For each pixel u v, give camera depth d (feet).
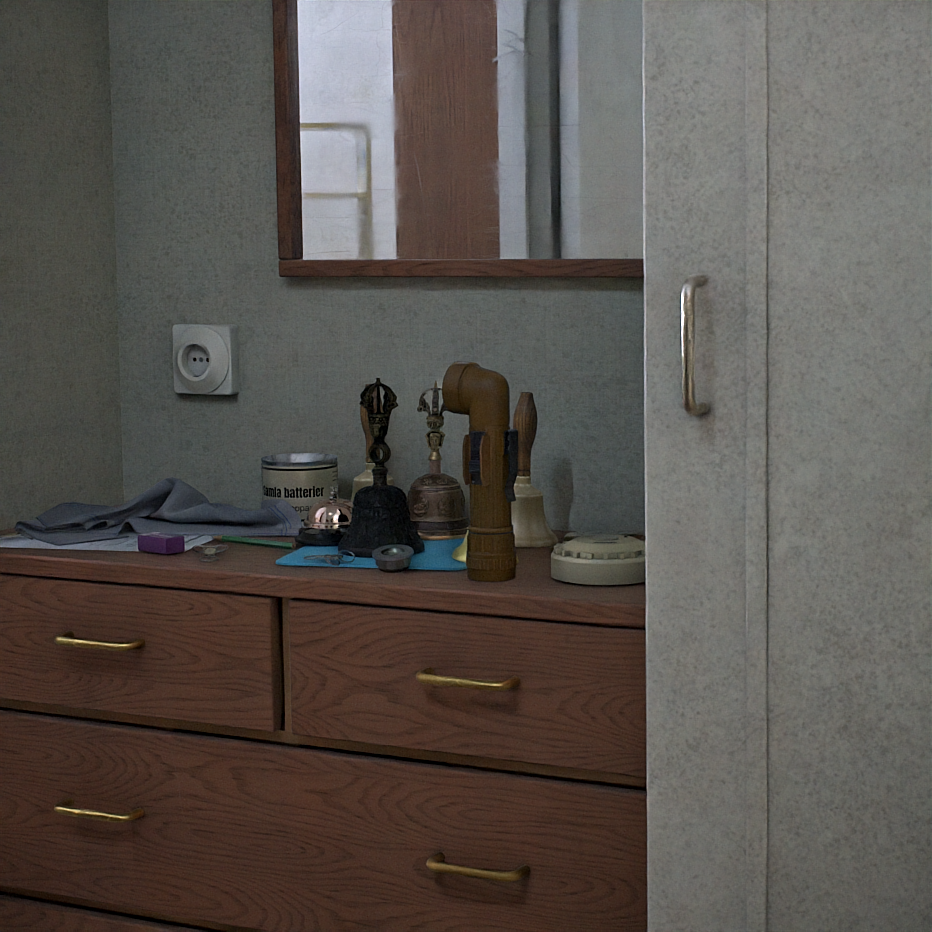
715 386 4.939
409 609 6.254
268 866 6.578
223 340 7.866
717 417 4.944
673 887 5.120
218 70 7.827
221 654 6.581
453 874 6.154
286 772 6.510
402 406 7.600
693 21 4.874
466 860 6.237
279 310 7.806
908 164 4.671
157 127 7.982
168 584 6.635
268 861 6.576
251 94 7.769
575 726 6.022
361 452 7.701
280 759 6.516
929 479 4.720
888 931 4.873
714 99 4.869
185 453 8.072
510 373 7.381
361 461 7.704
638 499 7.198
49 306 7.772
